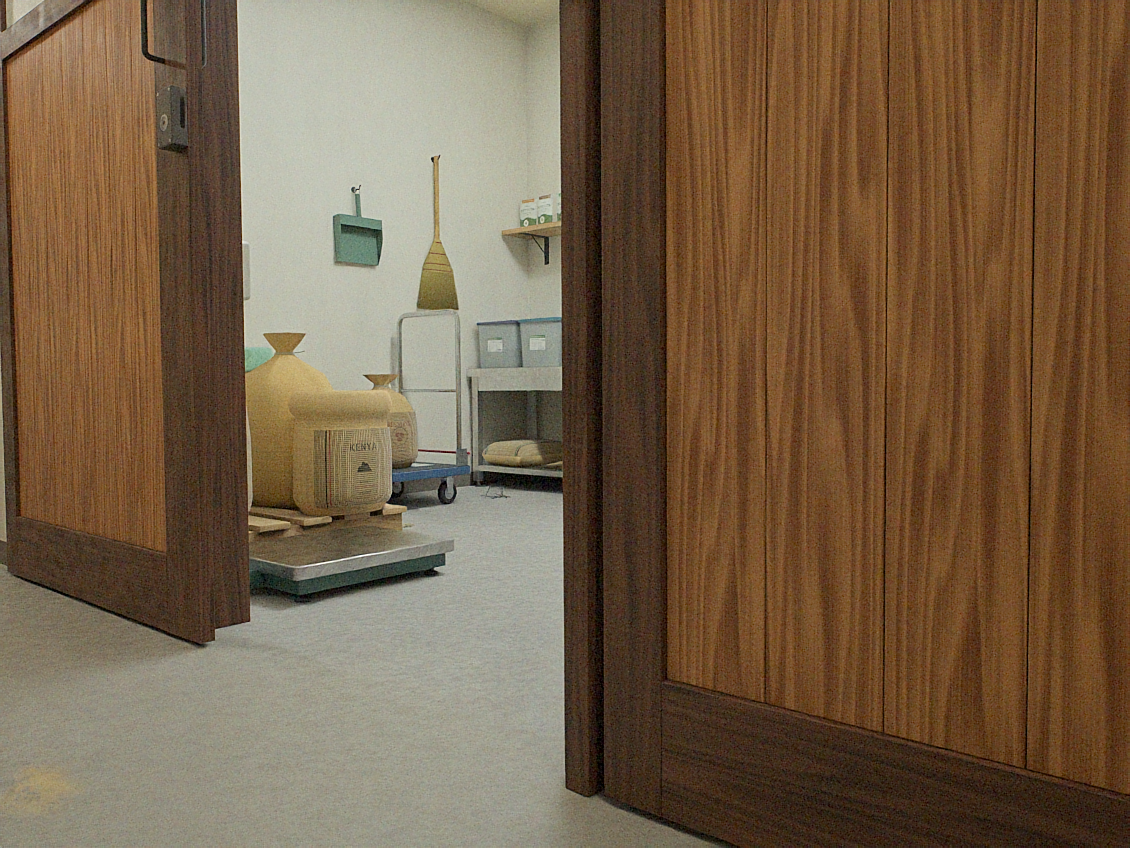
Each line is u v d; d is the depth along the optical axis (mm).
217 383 1908
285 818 1073
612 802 1108
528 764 1221
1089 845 757
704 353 999
